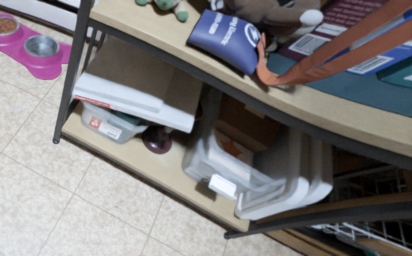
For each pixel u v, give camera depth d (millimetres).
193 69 353
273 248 652
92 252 648
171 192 651
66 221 682
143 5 383
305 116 303
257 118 532
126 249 652
